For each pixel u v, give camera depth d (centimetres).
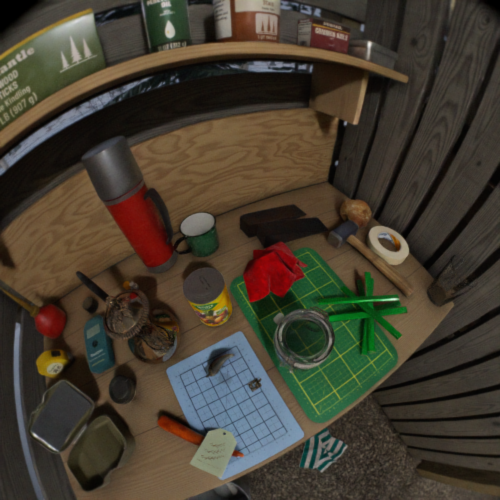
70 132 22.3
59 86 9.8
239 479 76.8
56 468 26.6
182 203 50.1
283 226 52.3
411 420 86.1
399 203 50.5
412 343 40.4
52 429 24.9
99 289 28.4
